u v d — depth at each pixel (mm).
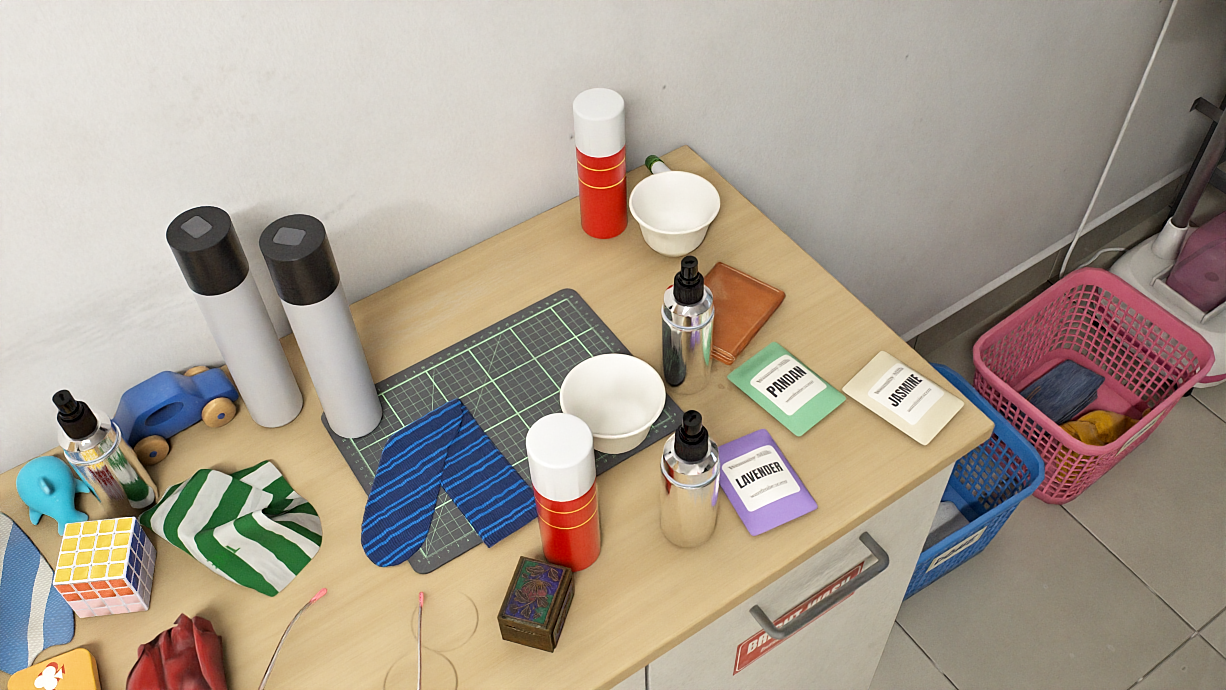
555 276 1217
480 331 1166
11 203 915
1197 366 1947
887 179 1708
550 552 970
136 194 979
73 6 840
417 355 1152
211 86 952
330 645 950
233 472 1066
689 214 1245
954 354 2224
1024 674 1797
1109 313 2169
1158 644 1821
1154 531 1955
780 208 1589
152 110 935
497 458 1060
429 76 1081
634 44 1211
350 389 1022
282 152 1040
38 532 1030
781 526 1011
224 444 1088
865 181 1674
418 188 1168
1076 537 1953
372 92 1054
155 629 964
